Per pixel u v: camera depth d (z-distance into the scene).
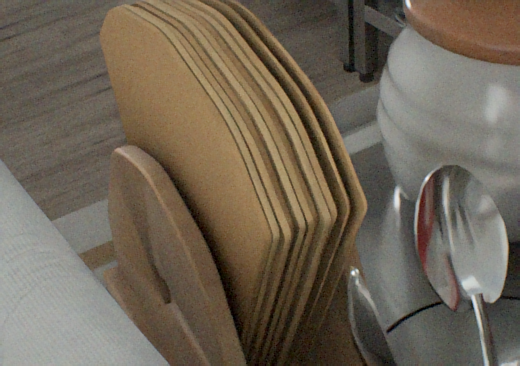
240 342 0.356
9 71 2.522
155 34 0.333
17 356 0.250
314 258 0.319
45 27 2.705
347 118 0.552
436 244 0.307
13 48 2.621
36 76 2.489
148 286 0.410
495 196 0.434
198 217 0.354
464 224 0.311
